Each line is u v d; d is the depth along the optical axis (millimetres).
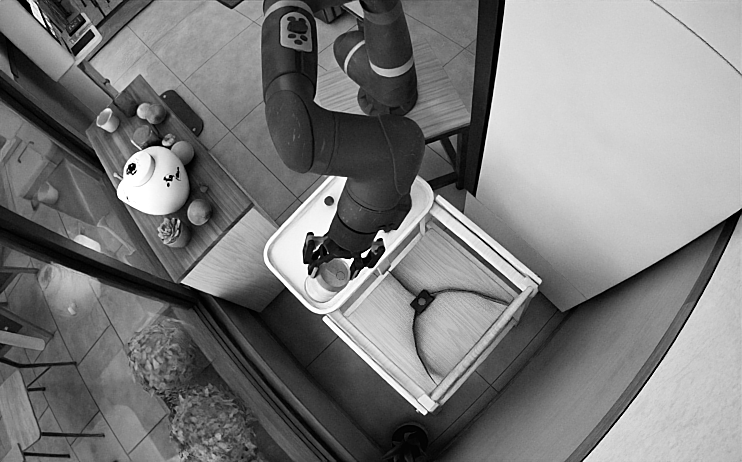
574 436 614
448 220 1127
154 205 1115
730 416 268
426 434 1509
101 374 1916
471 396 1650
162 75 2453
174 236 1162
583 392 758
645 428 419
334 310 1083
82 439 1821
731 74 369
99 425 1834
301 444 1221
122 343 1948
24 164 1573
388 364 1043
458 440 1489
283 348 1758
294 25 584
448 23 2213
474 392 1653
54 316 2071
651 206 730
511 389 1476
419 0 2299
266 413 1300
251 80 2292
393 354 1246
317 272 776
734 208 517
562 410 785
